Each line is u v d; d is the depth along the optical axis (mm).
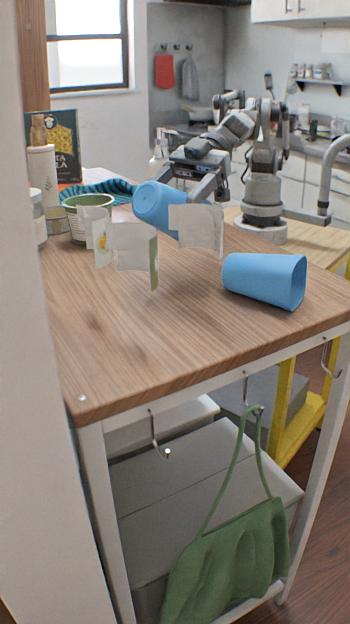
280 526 706
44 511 394
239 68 3011
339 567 1105
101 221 487
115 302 590
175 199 550
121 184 1025
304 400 1485
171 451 921
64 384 442
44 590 445
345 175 1789
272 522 704
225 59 3103
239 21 2851
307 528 843
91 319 553
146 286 630
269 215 1118
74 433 441
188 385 467
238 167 2375
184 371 461
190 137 2755
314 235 1225
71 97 2684
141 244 483
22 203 274
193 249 748
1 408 326
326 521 1247
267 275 552
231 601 775
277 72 2719
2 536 379
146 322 546
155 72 2891
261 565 716
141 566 687
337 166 1811
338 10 1817
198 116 2909
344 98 2349
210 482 843
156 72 2850
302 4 1976
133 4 2600
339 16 1825
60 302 592
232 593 769
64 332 527
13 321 304
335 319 561
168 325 540
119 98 2850
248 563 707
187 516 776
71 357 483
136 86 2872
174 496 814
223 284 599
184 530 750
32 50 1127
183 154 609
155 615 744
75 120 1071
